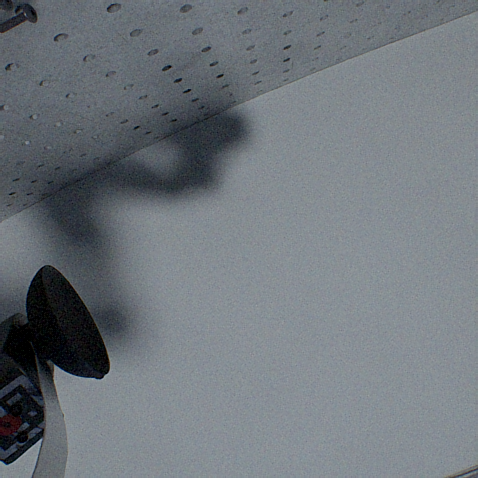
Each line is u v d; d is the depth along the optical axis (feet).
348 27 1.730
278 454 2.545
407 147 2.265
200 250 2.454
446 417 2.403
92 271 2.543
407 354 2.389
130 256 2.505
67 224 2.529
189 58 1.447
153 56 1.311
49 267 0.405
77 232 2.527
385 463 2.477
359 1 1.478
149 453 2.644
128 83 1.439
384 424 2.450
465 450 2.413
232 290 2.460
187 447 2.607
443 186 2.265
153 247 2.483
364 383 2.435
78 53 1.085
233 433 2.561
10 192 2.065
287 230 2.388
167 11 1.069
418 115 2.238
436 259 2.313
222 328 2.491
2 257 2.607
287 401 2.499
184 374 2.550
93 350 0.436
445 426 2.410
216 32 1.321
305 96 2.296
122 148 2.237
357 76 2.252
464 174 2.244
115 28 1.044
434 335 2.359
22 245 2.580
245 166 2.375
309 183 2.347
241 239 2.422
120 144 2.147
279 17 1.384
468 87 2.186
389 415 2.441
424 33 2.180
